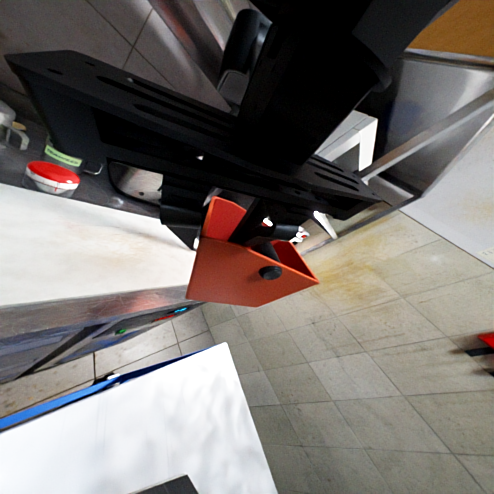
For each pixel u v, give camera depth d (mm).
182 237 116
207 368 345
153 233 405
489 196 615
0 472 154
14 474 157
